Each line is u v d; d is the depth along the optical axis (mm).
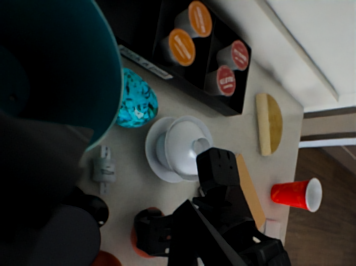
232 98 623
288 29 601
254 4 518
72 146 84
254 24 567
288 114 817
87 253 209
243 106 604
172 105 518
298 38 623
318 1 520
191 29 487
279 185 768
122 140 452
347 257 3984
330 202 3395
